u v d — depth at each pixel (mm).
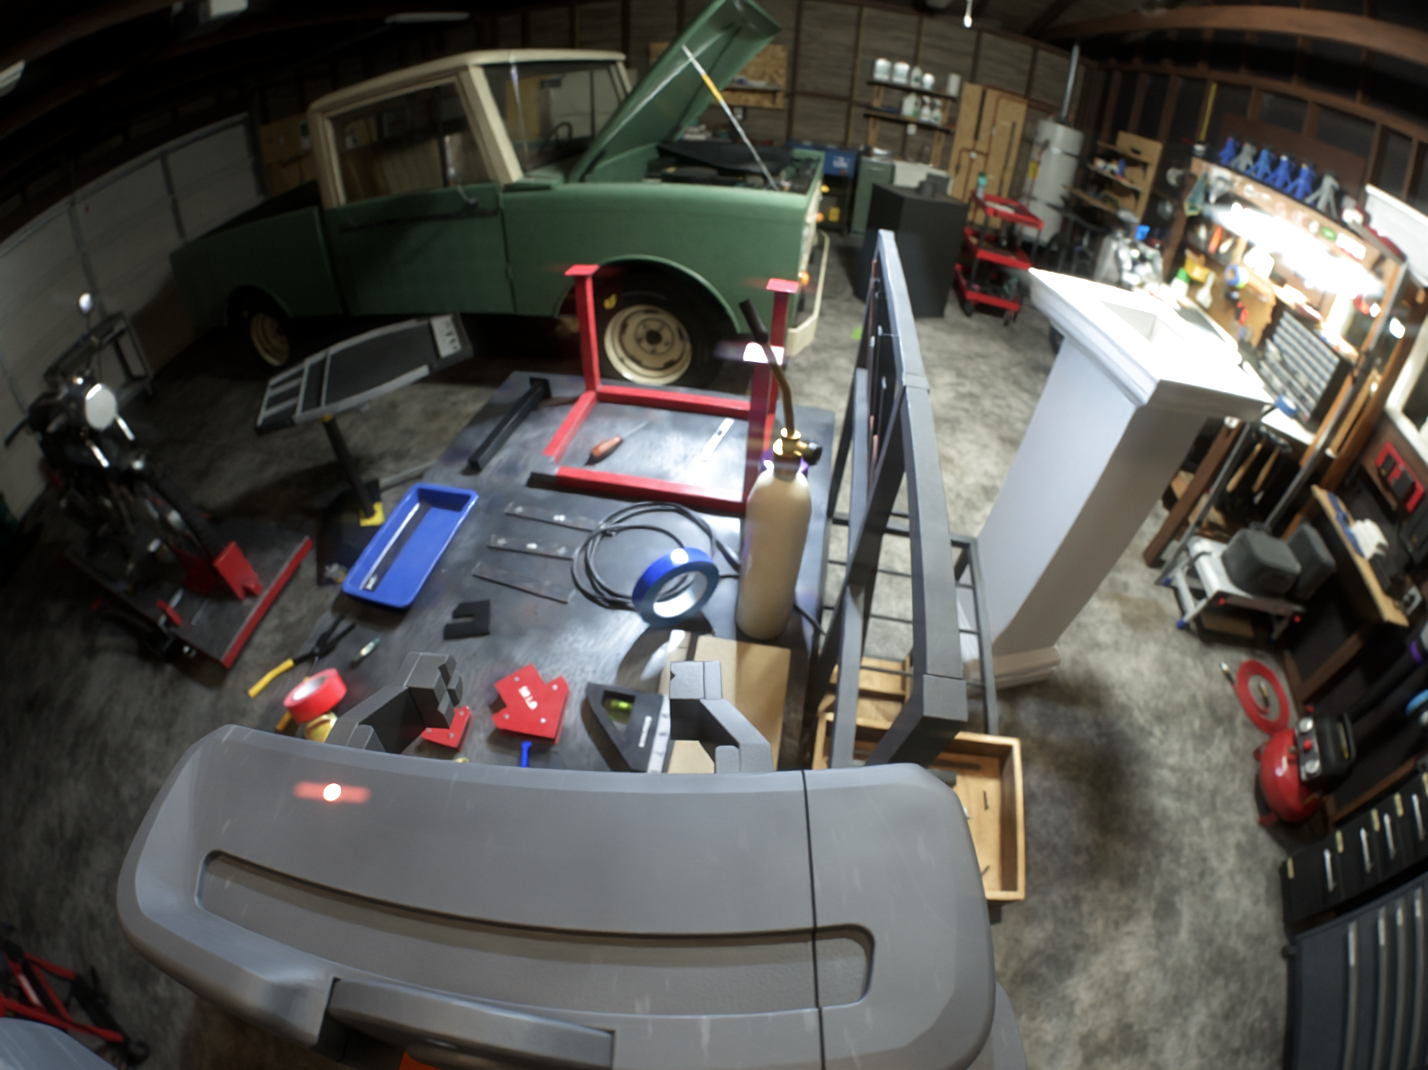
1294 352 1541
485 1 3892
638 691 680
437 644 727
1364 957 513
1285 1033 674
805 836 103
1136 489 1128
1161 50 2327
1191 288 2512
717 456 1031
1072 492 1180
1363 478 1340
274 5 2297
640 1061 63
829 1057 64
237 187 3491
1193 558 1858
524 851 96
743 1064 63
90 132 1453
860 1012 71
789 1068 63
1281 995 790
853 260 4564
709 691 149
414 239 2121
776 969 81
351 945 73
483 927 83
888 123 4599
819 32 3999
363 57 4253
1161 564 2161
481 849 95
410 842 93
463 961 76
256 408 2781
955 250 3385
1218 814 1333
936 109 4225
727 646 679
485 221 2033
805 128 4836
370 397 1481
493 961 77
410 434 2547
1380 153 719
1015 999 1044
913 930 84
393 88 1570
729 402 1112
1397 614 1007
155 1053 541
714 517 921
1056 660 1663
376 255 2196
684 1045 66
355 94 1565
